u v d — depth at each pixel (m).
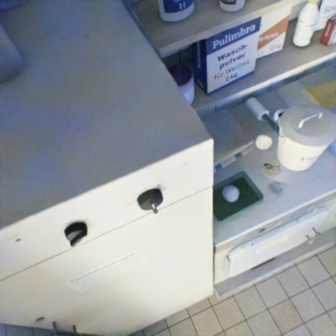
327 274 1.897
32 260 0.563
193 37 0.780
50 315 0.879
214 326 1.833
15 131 0.547
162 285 1.140
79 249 0.608
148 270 0.913
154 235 0.709
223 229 1.134
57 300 0.799
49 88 0.594
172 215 0.659
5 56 0.590
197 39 0.790
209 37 0.855
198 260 1.058
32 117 0.559
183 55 1.118
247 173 1.240
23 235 0.483
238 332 1.801
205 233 0.850
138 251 0.749
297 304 1.835
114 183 0.470
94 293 0.880
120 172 0.473
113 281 0.862
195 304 1.908
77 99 0.568
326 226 1.759
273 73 1.053
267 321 1.810
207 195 0.649
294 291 1.873
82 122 0.537
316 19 1.021
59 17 0.716
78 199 0.465
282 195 1.172
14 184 0.488
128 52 0.618
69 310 0.915
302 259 1.961
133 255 0.758
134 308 1.266
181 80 0.952
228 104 1.457
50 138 0.527
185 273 1.134
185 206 0.649
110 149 0.498
